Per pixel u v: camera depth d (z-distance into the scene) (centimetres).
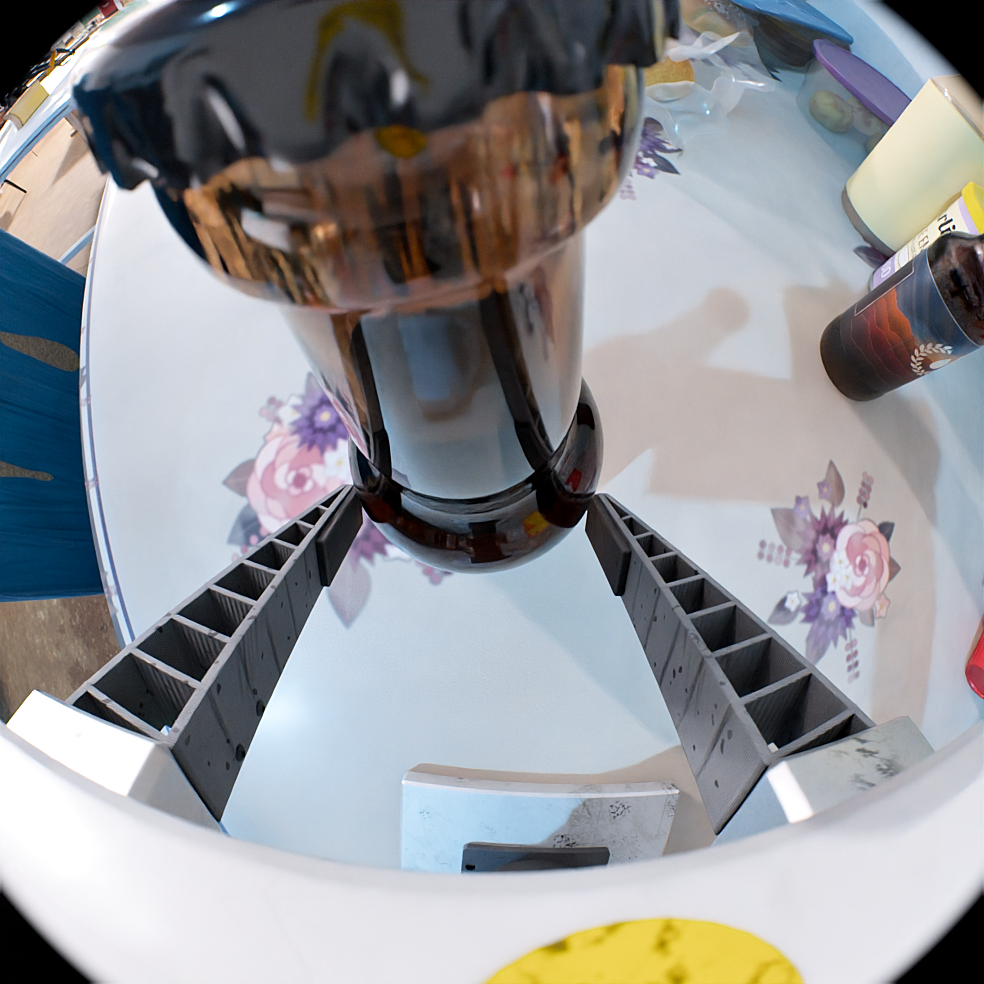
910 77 16.6
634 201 26.0
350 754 22.5
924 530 23.1
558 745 22.4
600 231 25.7
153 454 24.4
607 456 24.1
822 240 25.7
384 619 23.3
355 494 11.2
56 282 38.9
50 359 40.8
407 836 20.4
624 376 24.6
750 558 23.3
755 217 25.9
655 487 23.8
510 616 23.3
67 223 123.4
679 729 6.0
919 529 23.1
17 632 102.1
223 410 24.8
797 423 24.1
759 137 27.1
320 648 23.2
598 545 10.8
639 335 24.8
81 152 132.9
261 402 24.8
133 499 23.7
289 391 24.8
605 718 22.5
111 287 25.5
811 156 26.9
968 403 24.1
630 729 22.4
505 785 21.6
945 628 22.2
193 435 24.7
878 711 21.8
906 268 14.9
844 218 26.0
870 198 21.9
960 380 24.3
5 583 30.0
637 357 24.7
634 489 23.9
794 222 25.9
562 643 23.1
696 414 24.3
